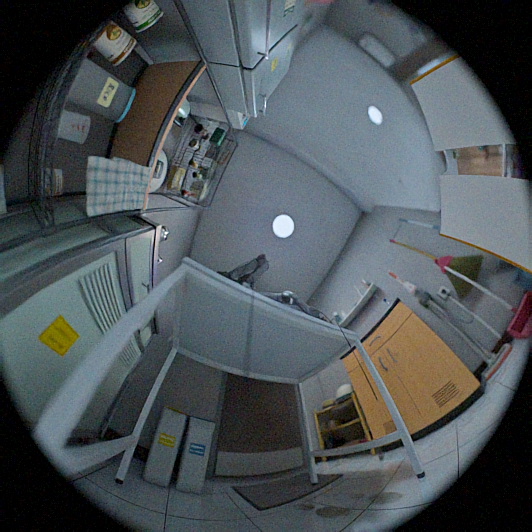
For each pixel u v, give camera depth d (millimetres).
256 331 523
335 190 1644
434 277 515
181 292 408
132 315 166
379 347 654
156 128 237
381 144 1179
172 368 750
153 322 607
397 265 950
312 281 2285
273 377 738
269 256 2094
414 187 1378
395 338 564
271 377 733
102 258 186
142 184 270
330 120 1158
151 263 436
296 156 1465
